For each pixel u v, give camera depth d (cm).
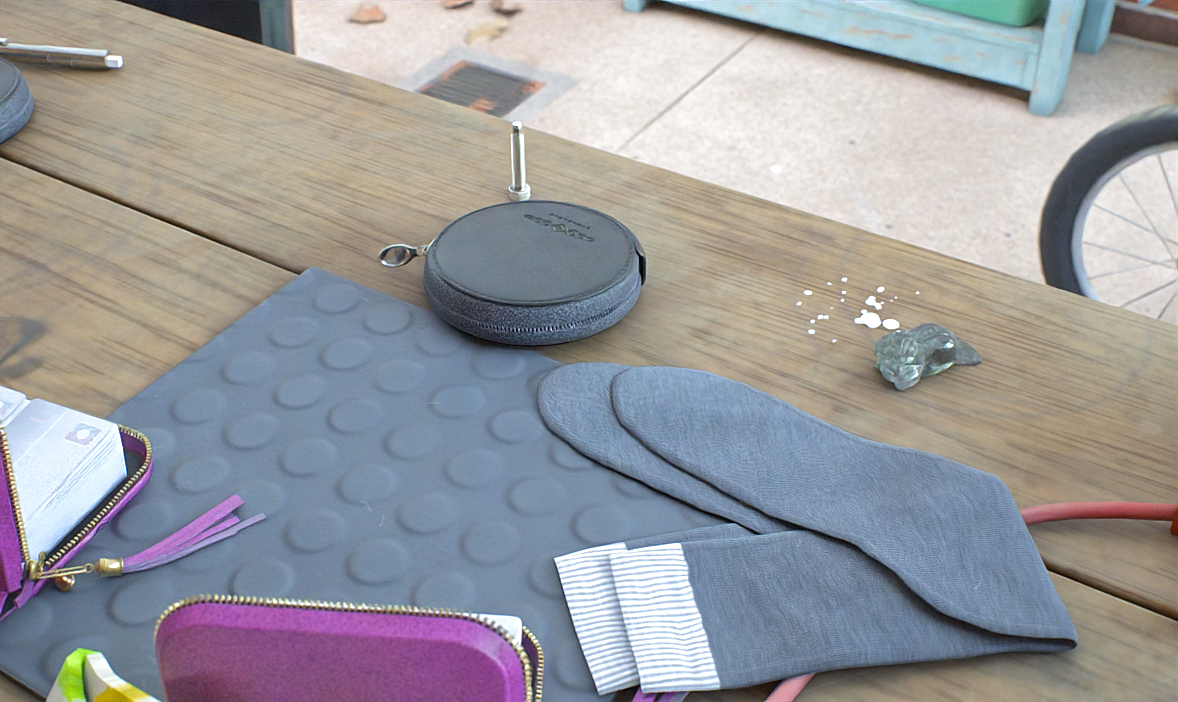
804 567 43.4
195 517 46.3
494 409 50.5
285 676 33.2
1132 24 270.9
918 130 246.3
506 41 276.4
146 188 63.6
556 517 46.1
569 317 52.4
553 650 41.7
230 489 47.3
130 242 60.1
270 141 67.0
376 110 69.3
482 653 32.3
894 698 40.6
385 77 264.6
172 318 55.7
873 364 52.9
